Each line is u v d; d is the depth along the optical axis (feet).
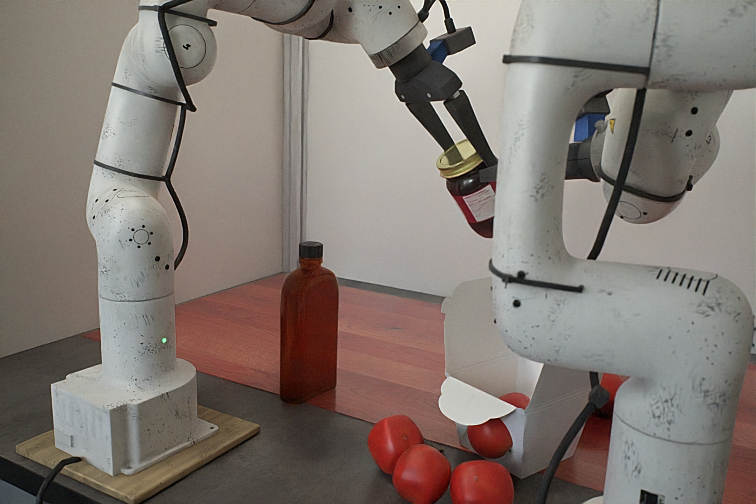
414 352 3.701
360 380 3.301
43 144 3.465
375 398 3.106
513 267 1.536
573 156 2.422
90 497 2.272
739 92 3.704
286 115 5.071
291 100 5.061
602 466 2.584
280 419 2.877
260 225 5.035
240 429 2.706
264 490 2.350
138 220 2.338
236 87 4.615
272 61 4.896
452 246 4.718
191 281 4.503
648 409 1.538
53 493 2.376
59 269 3.644
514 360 2.883
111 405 2.317
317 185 5.198
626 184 2.018
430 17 4.516
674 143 1.808
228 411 2.932
